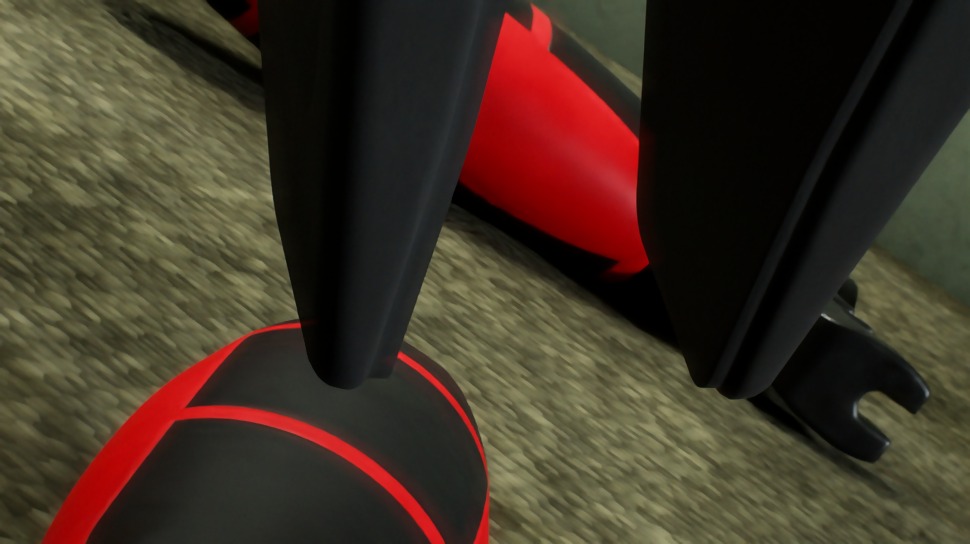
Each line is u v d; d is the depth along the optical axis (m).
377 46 0.094
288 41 0.105
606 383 0.323
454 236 0.349
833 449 0.370
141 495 0.148
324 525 0.150
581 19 0.663
